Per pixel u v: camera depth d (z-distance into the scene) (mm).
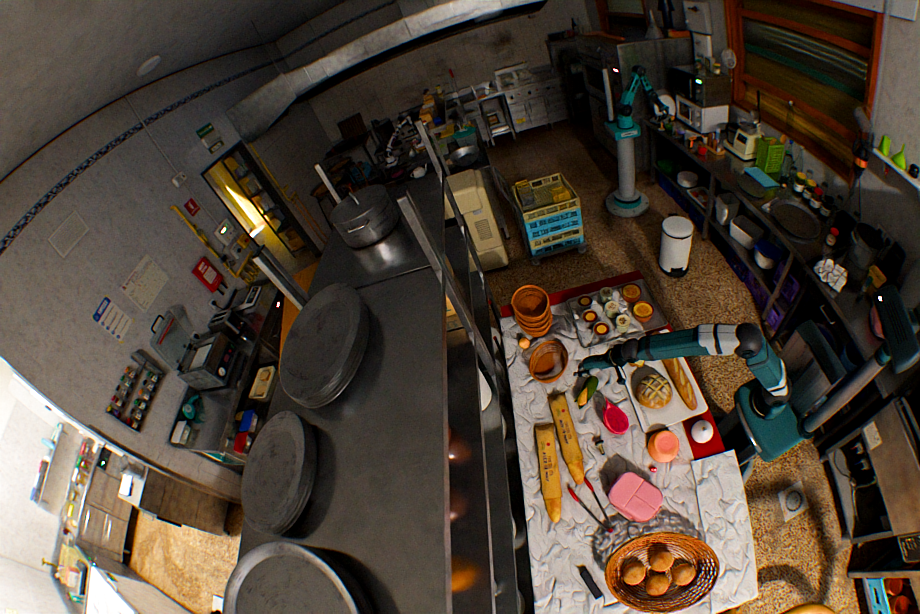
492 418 1290
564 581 834
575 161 4152
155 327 2022
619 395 1230
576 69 4327
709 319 2076
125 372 1662
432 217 1200
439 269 978
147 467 1669
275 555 484
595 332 1412
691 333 784
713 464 884
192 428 1952
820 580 579
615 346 1006
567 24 4309
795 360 727
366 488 596
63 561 1153
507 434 1569
